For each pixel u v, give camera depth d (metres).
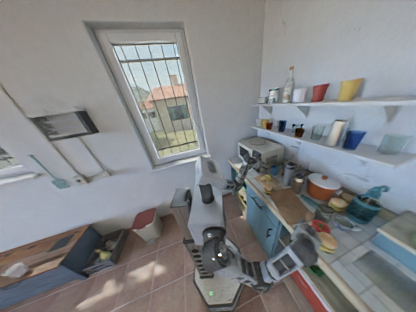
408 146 0.540
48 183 1.131
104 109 1.024
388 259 0.519
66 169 1.128
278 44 1.033
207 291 0.892
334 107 0.765
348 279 0.483
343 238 0.612
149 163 1.358
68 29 0.787
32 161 1.023
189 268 1.216
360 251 0.556
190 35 0.992
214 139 1.488
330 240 0.547
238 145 1.512
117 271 1.281
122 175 1.320
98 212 1.422
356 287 0.462
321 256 0.560
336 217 0.664
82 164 1.151
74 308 1.071
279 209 0.808
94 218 1.439
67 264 1.125
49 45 0.791
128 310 1.014
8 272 0.980
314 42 0.783
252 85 1.342
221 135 1.495
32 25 0.739
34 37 0.760
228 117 1.419
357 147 0.643
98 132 1.067
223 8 0.984
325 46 0.734
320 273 0.697
